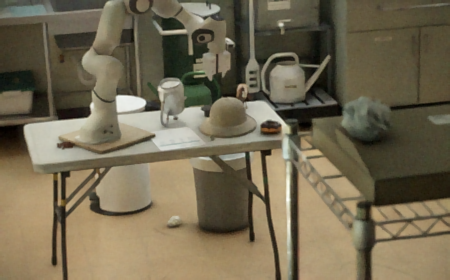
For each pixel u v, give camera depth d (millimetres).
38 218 6916
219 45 5989
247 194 6652
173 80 6026
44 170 5566
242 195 6612
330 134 2207
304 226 6692
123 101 6882
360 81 8189
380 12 8070
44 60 8353
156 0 5760
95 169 6008
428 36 8156
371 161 2070
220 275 6144
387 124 2152
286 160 2367
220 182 6536
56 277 6181
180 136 5852
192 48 8065
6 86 7919
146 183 6963
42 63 8357
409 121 2260
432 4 8130
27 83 7969
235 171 6183
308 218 6795
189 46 7940
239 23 8444
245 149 5756
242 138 5802
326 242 6483
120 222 6825
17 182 7462
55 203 6099
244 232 6640
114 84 5728
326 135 2217
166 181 7399
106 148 5675
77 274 6207
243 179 6206
